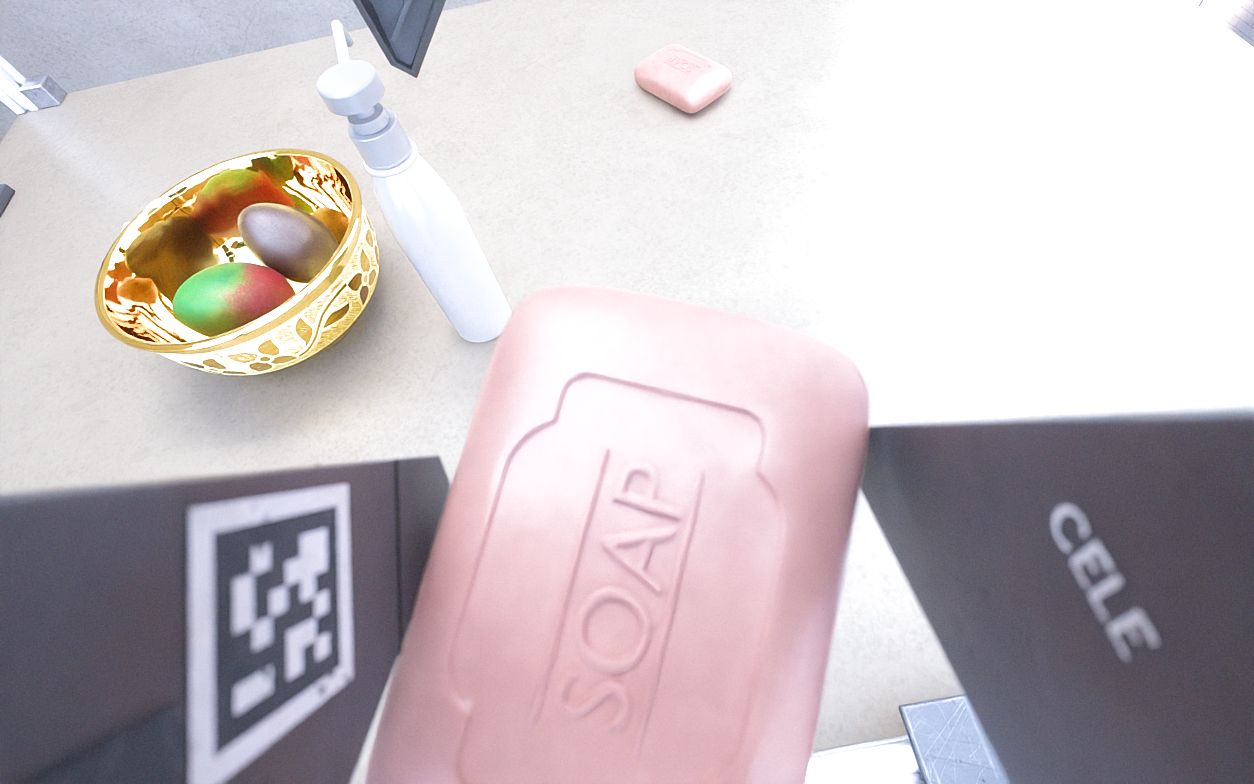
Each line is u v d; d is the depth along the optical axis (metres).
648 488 0.077
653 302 0.088
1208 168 0.444
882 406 0.379
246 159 0.455
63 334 0.511
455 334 0.455
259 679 0.051
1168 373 0.366
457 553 0.080
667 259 0.467
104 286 0.400
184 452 0.430
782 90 0.557
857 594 0.323
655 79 0.554
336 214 0.491
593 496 0.078
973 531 0.062
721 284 0.447
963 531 0.064
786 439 0.079
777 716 0.073
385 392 0.435
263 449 0.423
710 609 0.075
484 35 0.678
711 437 0.079
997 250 0.430
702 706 0.072
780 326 0.087
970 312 0.406
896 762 0.259
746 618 0.075
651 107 0.570
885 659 0.306
